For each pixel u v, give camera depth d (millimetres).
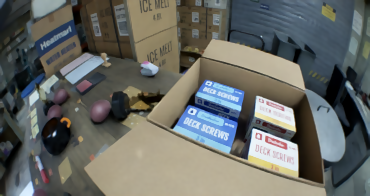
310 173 131
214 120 242
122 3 512
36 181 197
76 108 424
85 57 840
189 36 2252
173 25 848
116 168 119
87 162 274
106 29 689
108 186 101
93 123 369
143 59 725
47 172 230
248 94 320
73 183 228
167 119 263
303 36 1354
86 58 818
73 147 302
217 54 338
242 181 117
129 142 153
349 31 592
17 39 1911
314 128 160
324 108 419
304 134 194
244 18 1835
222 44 368
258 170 128
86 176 247
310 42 1310
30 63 2741
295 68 275
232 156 148
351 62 805
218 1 1641
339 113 783
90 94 482
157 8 666
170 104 257
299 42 1209
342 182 491
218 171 129
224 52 341
